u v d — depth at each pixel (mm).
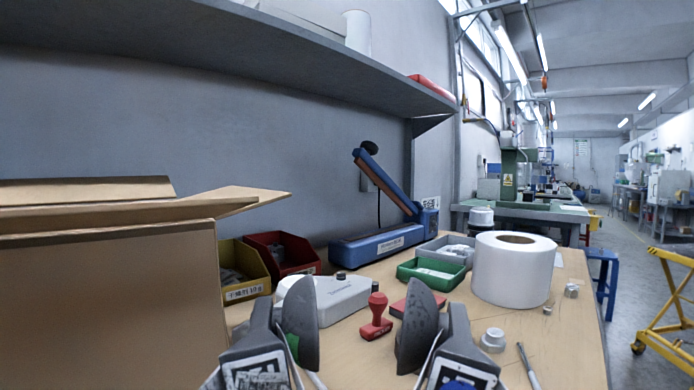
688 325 816
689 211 2437
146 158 454
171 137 487
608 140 7444
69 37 284
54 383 95
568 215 1020
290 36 397
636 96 4520
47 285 100
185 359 158
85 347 111
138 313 137
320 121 769
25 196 175
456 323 78
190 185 522
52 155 327
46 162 321
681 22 1492
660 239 2763
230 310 389
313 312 85
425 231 811
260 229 650
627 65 3302
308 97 733
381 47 961
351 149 868
